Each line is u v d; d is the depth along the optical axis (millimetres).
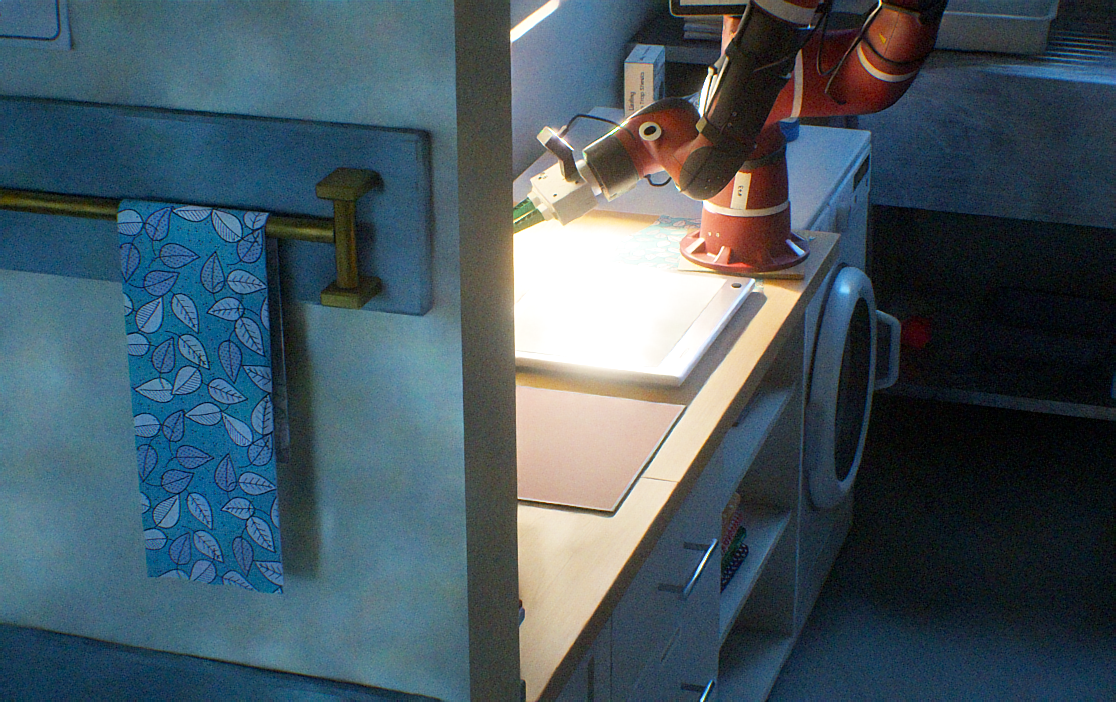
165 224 1785
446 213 1771
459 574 1882
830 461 4319
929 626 4541
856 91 3663
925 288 5660
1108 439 5317
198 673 1976
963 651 4449
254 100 1788
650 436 3263
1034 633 4507
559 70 4616
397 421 1849
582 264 3829
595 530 3009
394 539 1889
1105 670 4371
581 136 4569
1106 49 4974
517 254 3940
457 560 1878
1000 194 4877
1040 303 5374
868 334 4597
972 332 5378
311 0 1744
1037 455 5245
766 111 3444
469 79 1758
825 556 4647
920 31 3399
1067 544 4846
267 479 1838
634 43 5008
